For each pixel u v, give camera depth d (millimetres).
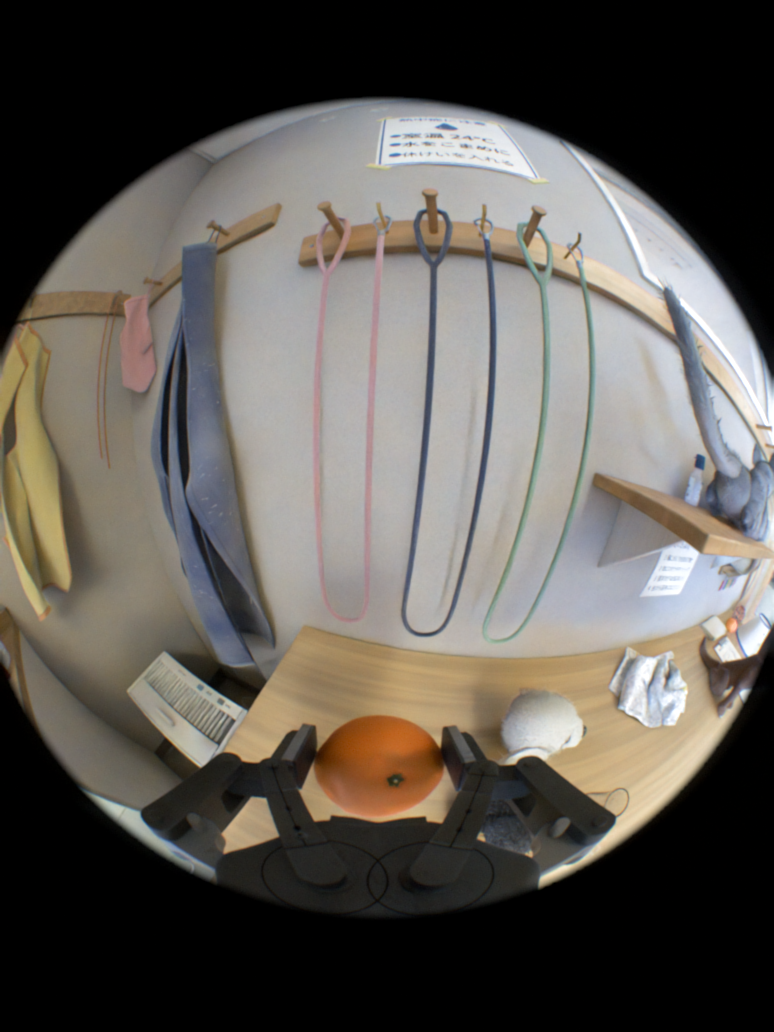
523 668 342
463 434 264
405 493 306
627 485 175
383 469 302
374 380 217
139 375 293
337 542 357
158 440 265
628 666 244
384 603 381
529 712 171
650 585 249
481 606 344
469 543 254
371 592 378
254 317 254
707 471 140
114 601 356
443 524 310
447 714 277
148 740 264
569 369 200
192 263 137
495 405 243
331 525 348
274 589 436
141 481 460
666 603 246
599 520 252
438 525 312
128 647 367
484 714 267
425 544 326
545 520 275
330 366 267
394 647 420
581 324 169
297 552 383
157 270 209
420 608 369
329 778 60
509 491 274
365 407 278
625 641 304
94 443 283
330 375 271
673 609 242
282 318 250
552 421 231
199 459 260
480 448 265
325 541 361
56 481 154
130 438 404
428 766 67
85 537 278
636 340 140
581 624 315
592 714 197
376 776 61
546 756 119
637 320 124
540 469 255
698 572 193
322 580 319
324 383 277
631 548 199
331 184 124
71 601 199
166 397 281
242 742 192
